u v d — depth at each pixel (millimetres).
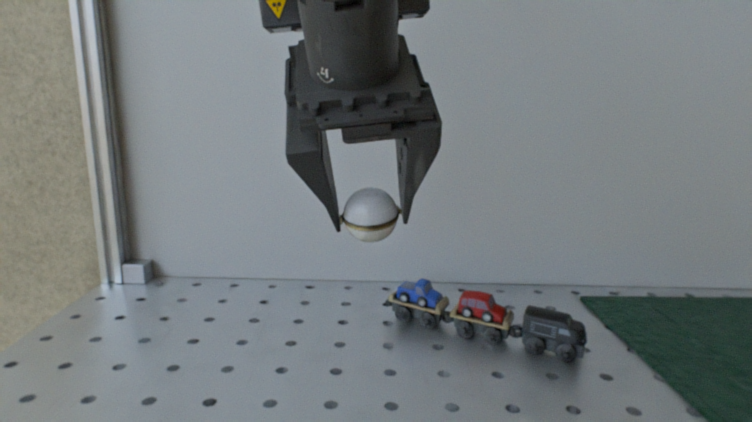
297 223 676
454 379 460
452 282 695
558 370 479
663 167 656
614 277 692
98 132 619
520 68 627
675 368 479
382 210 328
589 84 631
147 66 629
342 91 293
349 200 337
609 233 677
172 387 439
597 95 635
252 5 611
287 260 688
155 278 689
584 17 613
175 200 669
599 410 419
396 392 438
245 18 615
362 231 331
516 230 677
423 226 676
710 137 646
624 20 613
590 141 648
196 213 673
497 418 406
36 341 512
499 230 677
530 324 503
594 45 620
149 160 657
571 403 428
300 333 541
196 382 447
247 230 679
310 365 478
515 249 683
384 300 632
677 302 635
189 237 681
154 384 442
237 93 636
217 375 458
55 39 686
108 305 600
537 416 410
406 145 305
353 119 283
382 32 274
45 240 754
